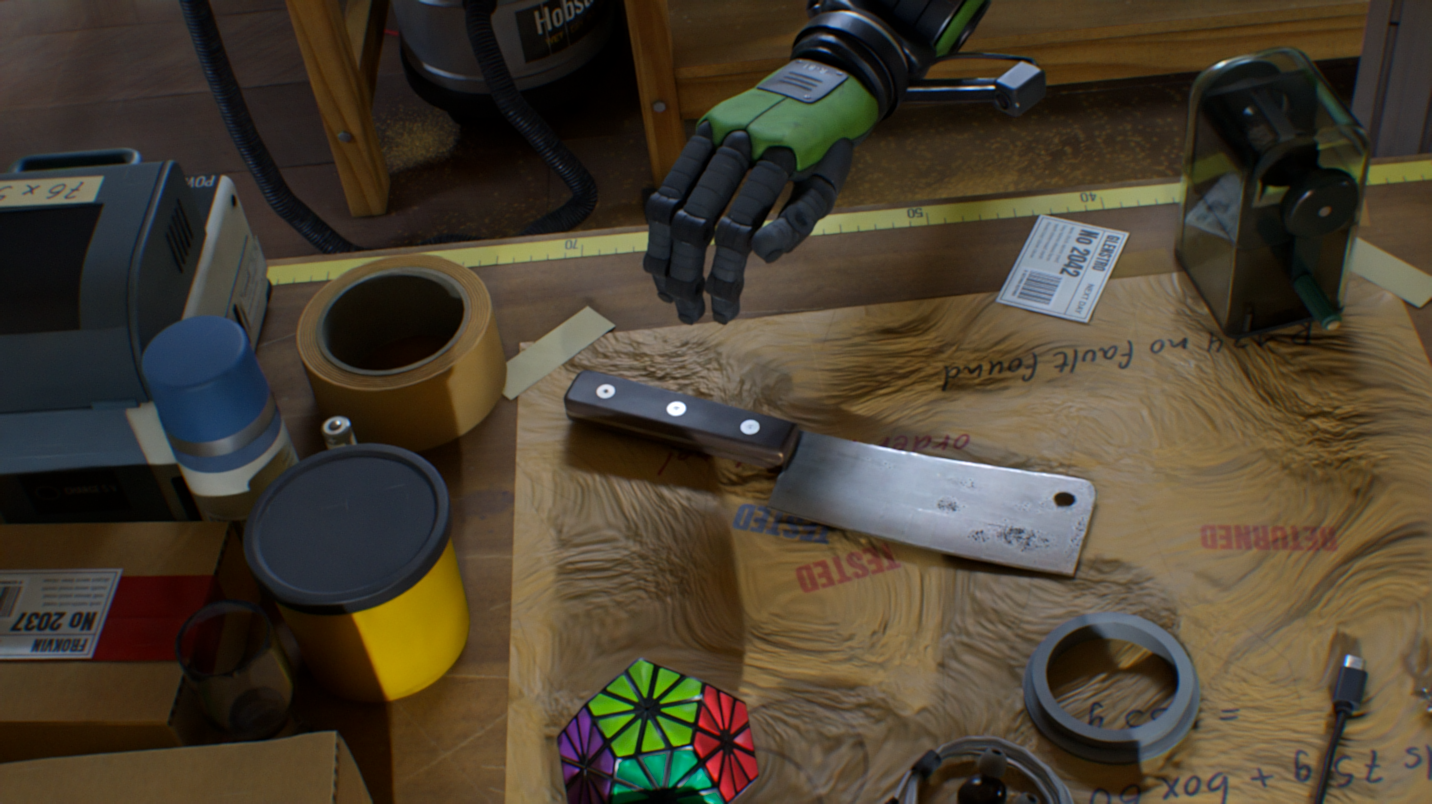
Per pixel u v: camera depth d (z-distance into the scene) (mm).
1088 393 988
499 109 2352
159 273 930
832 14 1013
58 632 871
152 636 864
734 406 1007
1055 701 846
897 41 1018
